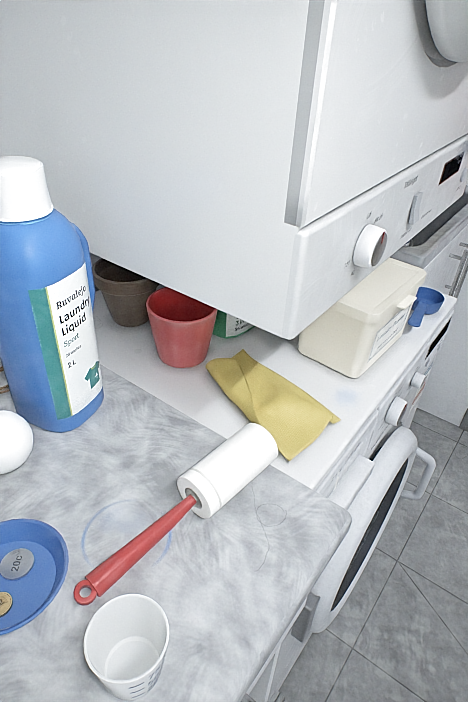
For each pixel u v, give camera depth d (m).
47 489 0.503
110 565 0.417
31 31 0.512
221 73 0.402
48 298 0.465
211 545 0.461
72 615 0.405
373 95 0.431
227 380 0.698
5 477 0.513
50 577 0.425
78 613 0.406
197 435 0.574
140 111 0.472
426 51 0.511
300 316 0.483
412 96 0.507
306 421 0.660
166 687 0.366
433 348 0.944
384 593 1.351
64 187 0.599
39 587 0.418
